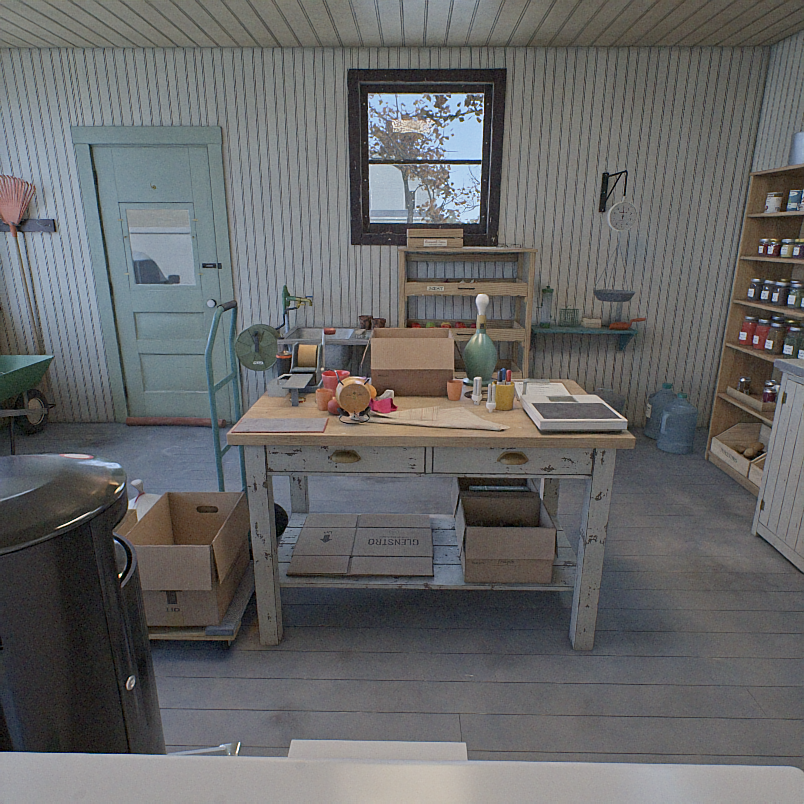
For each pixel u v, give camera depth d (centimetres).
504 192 400.8
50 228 411.3
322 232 410.8
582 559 198.4
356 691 189.1
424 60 378.0
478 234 408.0
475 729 174.7
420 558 222.9
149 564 190.1
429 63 378.5
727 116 384.4
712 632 217.8
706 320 424.0
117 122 392.2
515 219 406.1
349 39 361.5
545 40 362.2
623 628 219.6
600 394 408.4
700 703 184.7
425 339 217.5
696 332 426.7
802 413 252.3
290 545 235.3
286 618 224.7
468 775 65.5
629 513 309.9
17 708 100.1
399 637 214.4
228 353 435.8
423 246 373.0
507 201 402.6
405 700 185.5
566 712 181.0
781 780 65.0
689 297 419.4
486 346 234.3
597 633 216.8
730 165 393.2
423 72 378.8
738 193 398.3
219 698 186.0
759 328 334.8
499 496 231.4
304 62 379.6
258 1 302.2
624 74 378.3
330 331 234.4
